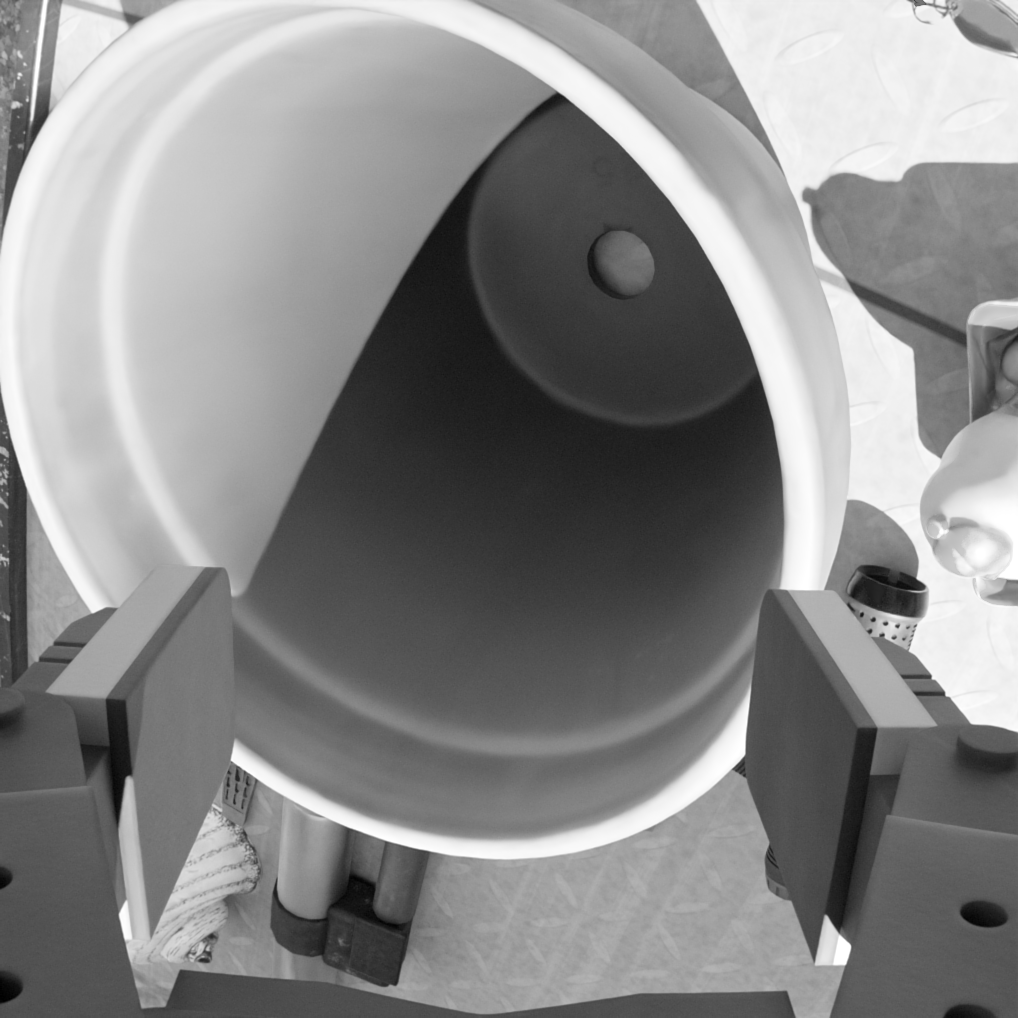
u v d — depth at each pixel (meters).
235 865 0.754
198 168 0.363
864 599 0.465
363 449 0.459
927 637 0.495
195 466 0.412
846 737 0.092
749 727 0.128
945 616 0.487
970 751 0.080
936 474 0.365
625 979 0.666
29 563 0.740
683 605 0.388
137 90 0.305
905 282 0.436
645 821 0.317
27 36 0.547
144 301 0.382
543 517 0.467
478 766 0.380
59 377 0.366
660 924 0.635
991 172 0.404
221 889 0.752
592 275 0.480
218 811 0.758
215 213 0.386
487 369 0.505
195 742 0.111
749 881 0.594
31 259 0.334
